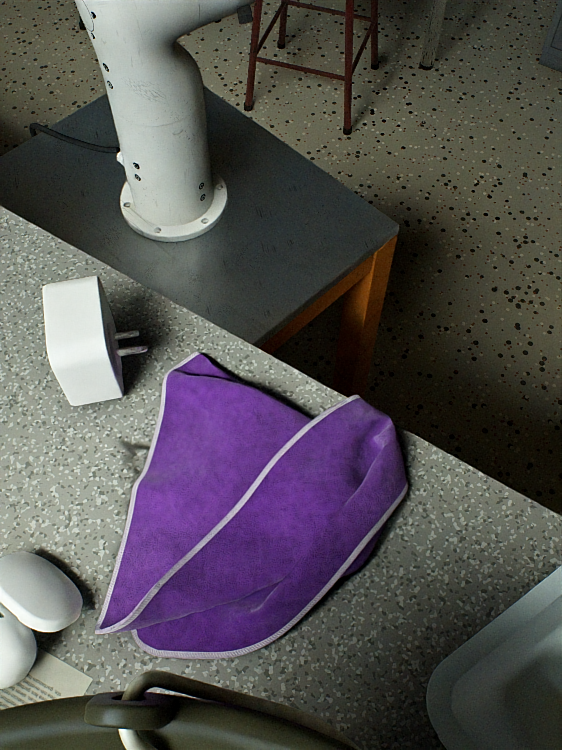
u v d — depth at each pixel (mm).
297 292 813
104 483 512
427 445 527
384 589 476
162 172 774
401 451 508
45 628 435
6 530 495
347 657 455
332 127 1993
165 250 841
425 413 1563
